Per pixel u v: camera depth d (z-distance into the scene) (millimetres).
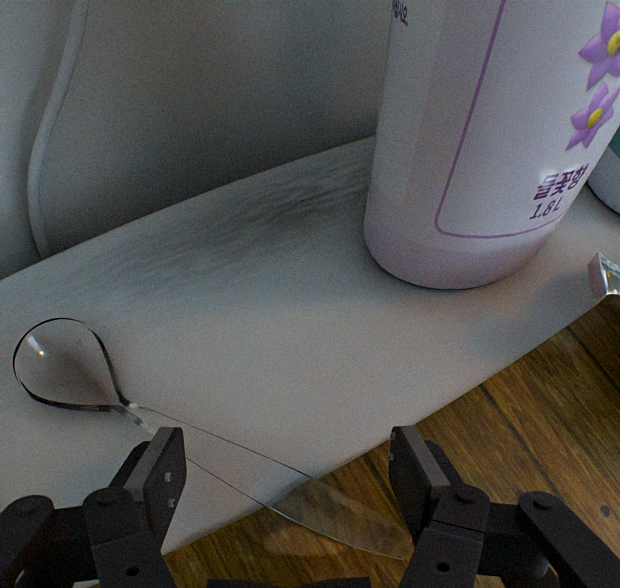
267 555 140
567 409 167
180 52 222
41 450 159
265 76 264
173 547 141
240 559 139
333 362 182
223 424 168
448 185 143
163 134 261
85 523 85
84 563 81
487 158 129
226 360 183
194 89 247
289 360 183
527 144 122
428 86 117
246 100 272
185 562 138
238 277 207
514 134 119
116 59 206
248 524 146
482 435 163
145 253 216
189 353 185
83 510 83
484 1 89
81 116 222
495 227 157
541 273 208
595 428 162
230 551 140
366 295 201
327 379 178
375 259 207
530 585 83
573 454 157
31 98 197
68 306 198
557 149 125
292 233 222
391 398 173
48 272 210
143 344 187
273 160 328
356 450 162
